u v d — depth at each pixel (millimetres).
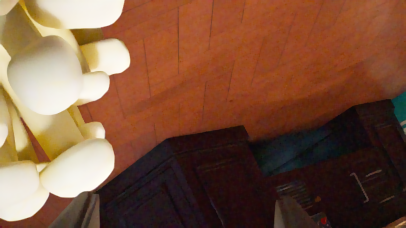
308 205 4318
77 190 175
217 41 2746
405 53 4506
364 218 4643
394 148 5477
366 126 5336
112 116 2988
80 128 187
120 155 3602
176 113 3378
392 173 5249
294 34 3100
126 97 2853
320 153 5545
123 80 2666
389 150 5401
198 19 2462
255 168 4133
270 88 3749
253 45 2985
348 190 4722
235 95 3563
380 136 5392
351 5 3090
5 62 172
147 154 3802
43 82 152
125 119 3106
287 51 3284
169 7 2263
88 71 183
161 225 3816
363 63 4212
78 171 171
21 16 160
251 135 4605
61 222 97
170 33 2462
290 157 5687
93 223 104
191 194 3673
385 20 3567
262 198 4018
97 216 109
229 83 3327
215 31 2639
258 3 2578
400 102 5871
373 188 4964
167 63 2716
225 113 3795
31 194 181
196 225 3670
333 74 4114
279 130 4877
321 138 5504
